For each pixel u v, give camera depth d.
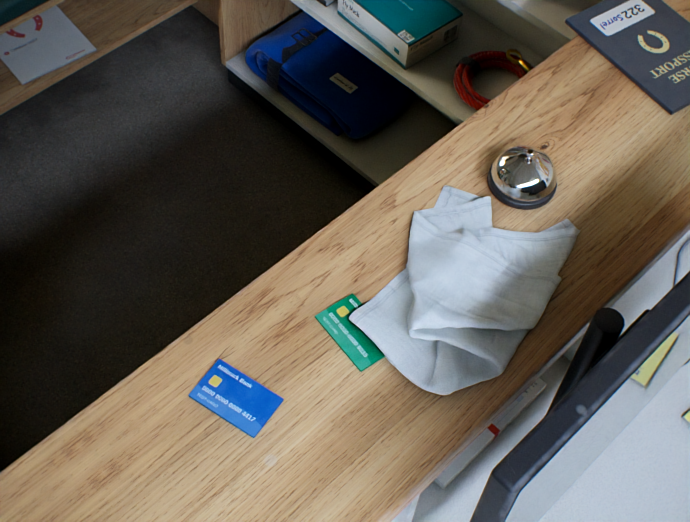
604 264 1.169
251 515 0.974
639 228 1.202
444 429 1.037
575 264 1.167
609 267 1.167
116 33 2.580
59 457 0.998
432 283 1.115
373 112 2.442
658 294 1.464
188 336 1.085
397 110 2.485
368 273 1.145
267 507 0.979
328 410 1.043
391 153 2.446
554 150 1.268
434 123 2.511
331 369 1.071
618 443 1.323
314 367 1.071
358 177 2.481
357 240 1.171
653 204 1.225
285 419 1.034
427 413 1.046
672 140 1.288
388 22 2.081
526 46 2.163
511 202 1.201
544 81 1.338
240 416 1.031
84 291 2.288
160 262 2.345
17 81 2.465
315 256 1.155
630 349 0.864
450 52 2.140
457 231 1.183
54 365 2.175
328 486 0.995
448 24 2.098
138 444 1.010
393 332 1.088
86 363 2.182
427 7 2.114
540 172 1.187
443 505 1.261
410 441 1.027
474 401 1.057
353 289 1.131
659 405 1.359
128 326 2.242
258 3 2.547
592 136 1.285
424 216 1.194
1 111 2.419
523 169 1.185
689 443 1.328
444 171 1.239
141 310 2.267
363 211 1.196
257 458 1.008
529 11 1.718
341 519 0.976
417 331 1.085
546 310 1.128
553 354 1.097
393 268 1.151
